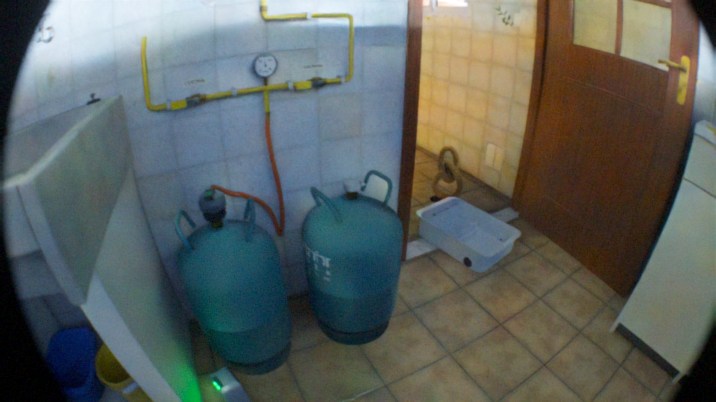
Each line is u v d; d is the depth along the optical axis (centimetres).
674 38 71.9
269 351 86.3
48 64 51.6
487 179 218.2
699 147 59.7
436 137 259.5
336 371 95.6
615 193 117.2
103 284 41.2
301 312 118.5
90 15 54.0
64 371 61.1
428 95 256.5
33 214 23.5
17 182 21.6
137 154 78.3
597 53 111.2
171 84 76.0
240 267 74.2
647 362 80.2
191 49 74.8
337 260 86.2
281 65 89.4
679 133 81.4
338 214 85.7
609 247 122.4
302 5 84.1
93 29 56.4
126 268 56.1
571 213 143.4
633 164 106.0
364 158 116.2
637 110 99.2
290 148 101.8
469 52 205.1
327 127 104.8
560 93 137.6
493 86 194.7
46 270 44.8
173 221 91.8
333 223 89.1
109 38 60.5
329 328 106.3
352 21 89.4
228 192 89.0
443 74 234.5
